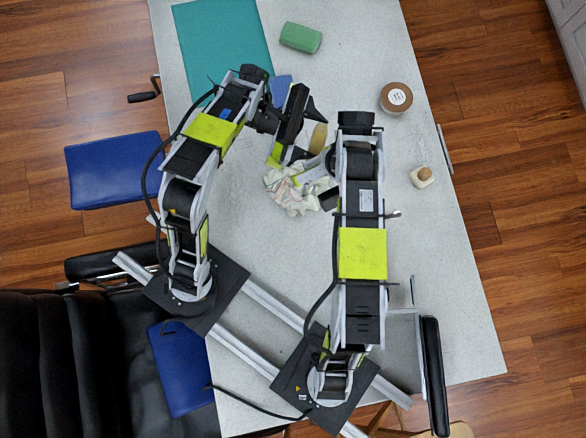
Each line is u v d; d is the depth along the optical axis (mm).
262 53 1233
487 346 1094
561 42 2096
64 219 1871
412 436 1126
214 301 1015
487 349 1093
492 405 1771
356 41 1250
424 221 1152
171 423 1254
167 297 1046
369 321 627
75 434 1035
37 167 1913
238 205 1147
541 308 1852
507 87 2048
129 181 1108
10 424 858
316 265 1122
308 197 1127
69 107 1971
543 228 1920
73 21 2054
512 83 2053
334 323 669
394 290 1115
